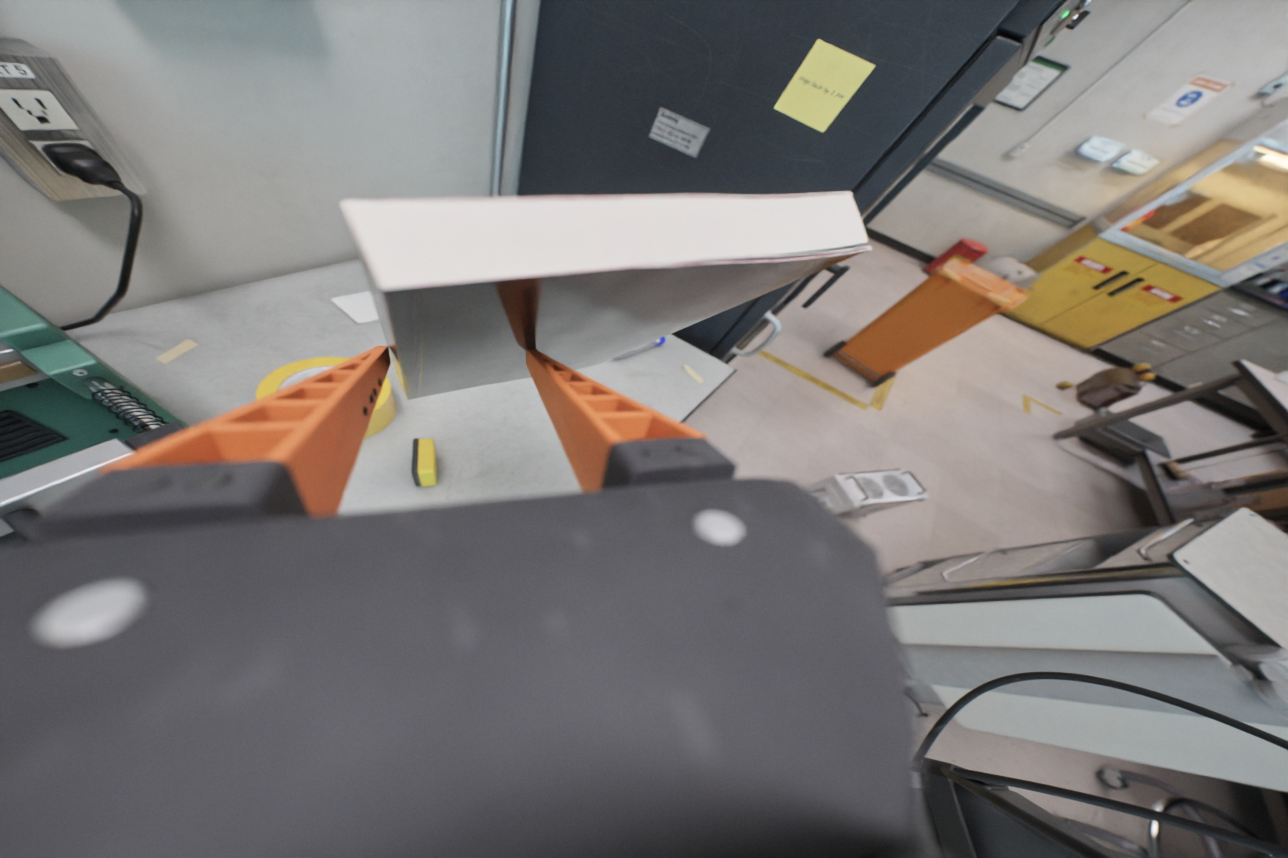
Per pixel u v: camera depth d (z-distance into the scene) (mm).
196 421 407
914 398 2408
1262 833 1227
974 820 209
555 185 698
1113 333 3437
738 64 463
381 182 588
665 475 73
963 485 1979
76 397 283
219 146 432
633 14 482
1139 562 765
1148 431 2556
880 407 2253
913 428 2197
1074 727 781
